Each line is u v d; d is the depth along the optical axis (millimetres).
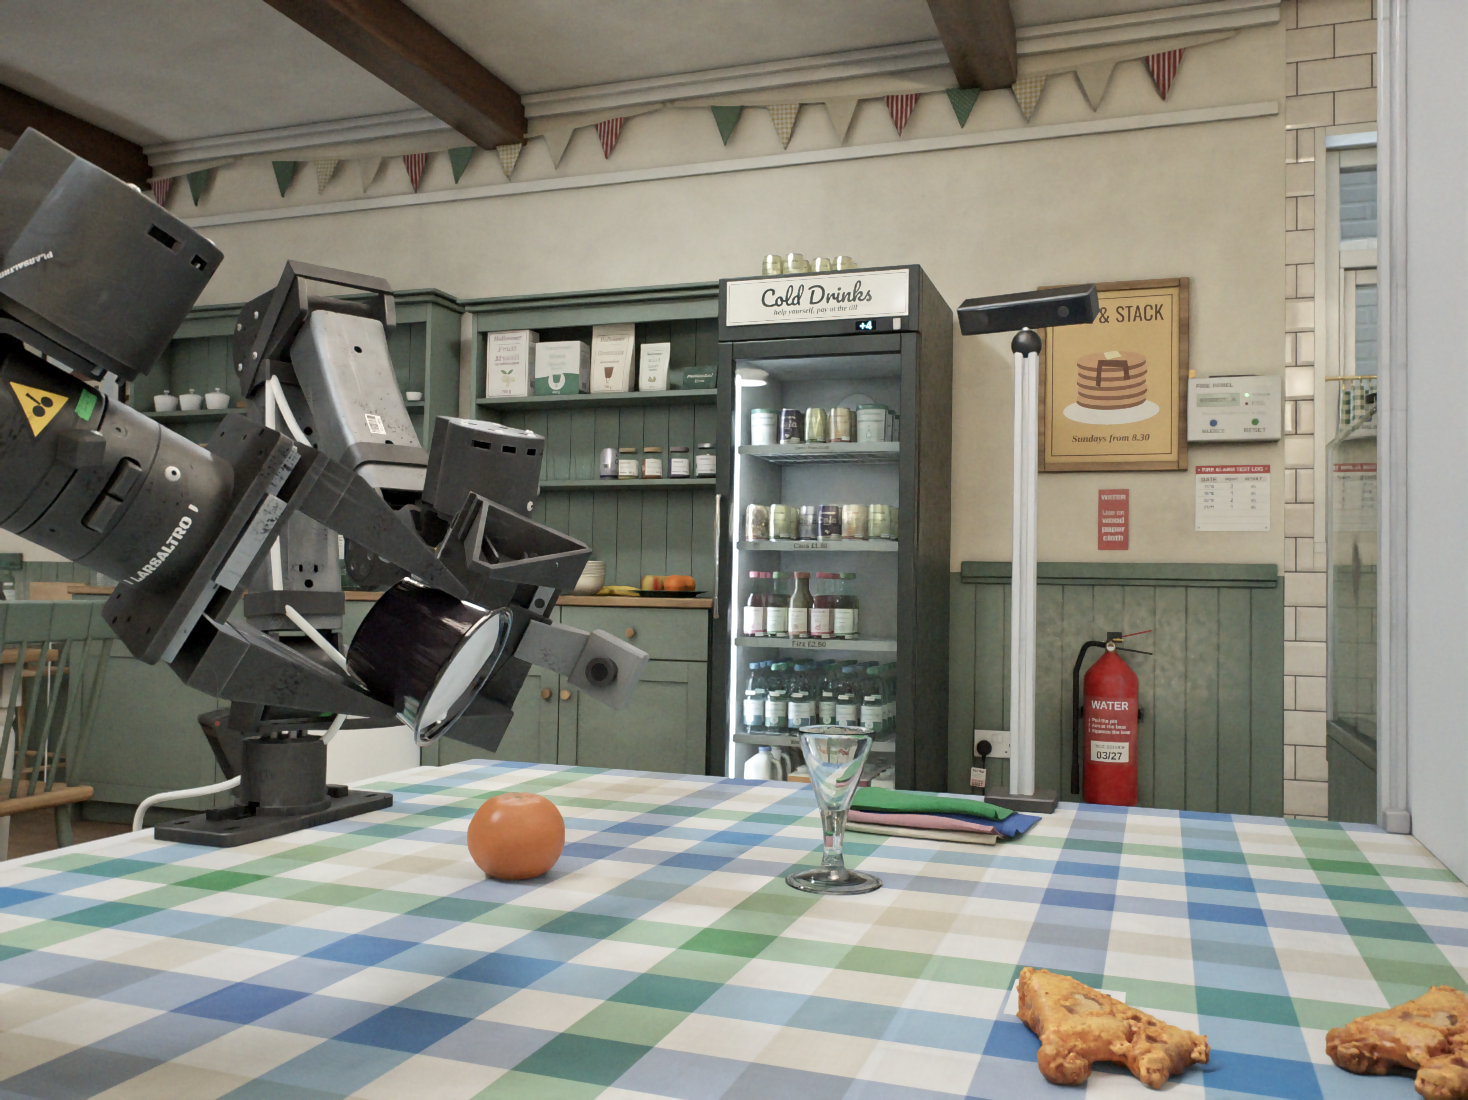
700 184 4232
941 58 3933
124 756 4452
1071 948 643
